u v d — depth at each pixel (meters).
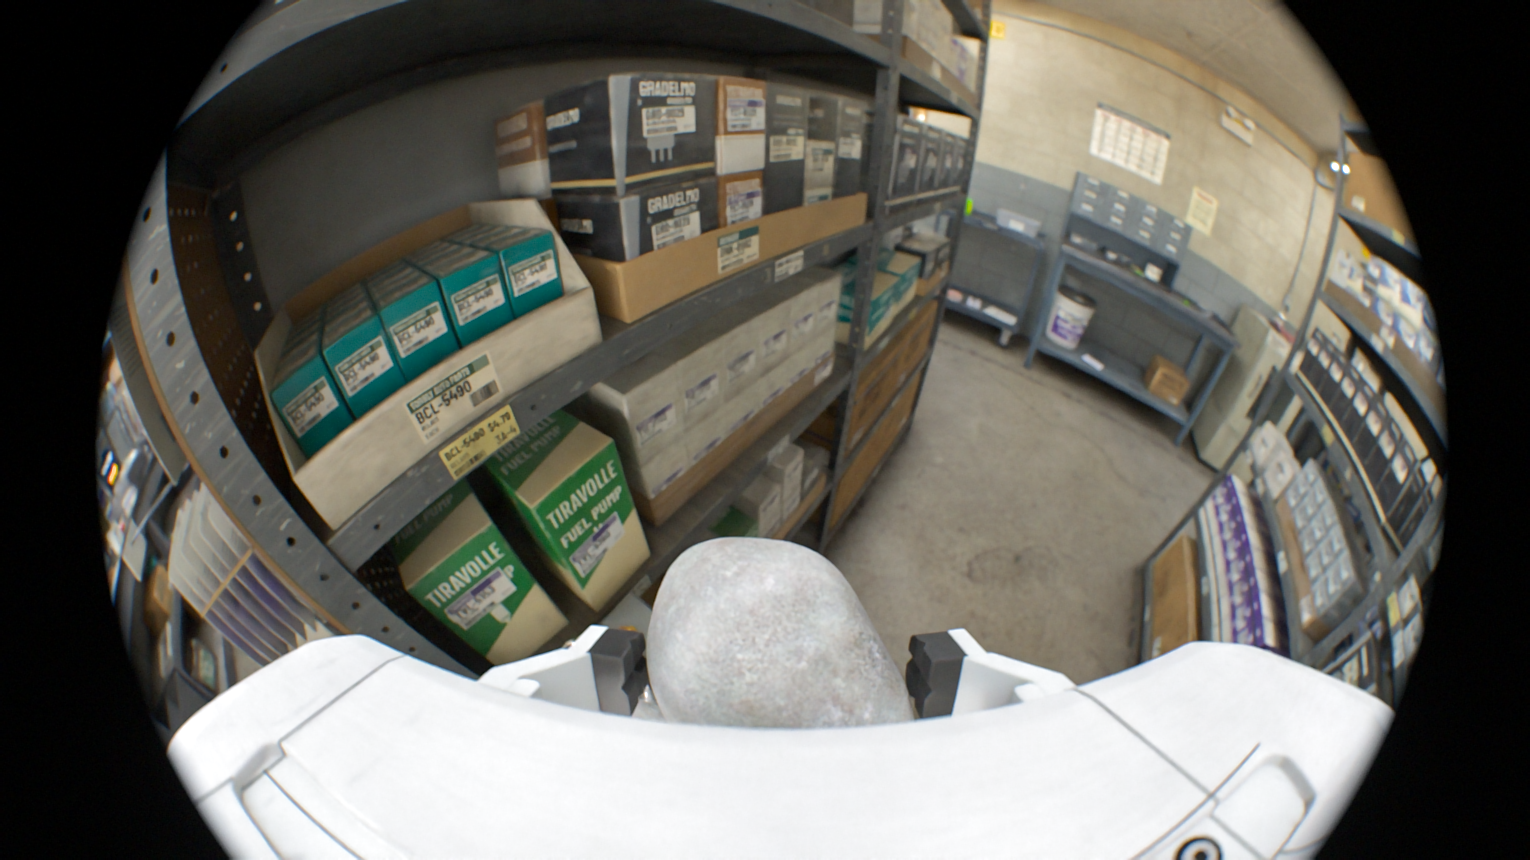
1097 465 1.845
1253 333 1.333
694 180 0.340
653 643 0.092
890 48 0.468
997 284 2.802
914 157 0.730
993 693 0.074
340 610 0.171
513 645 0.392
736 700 0.073
